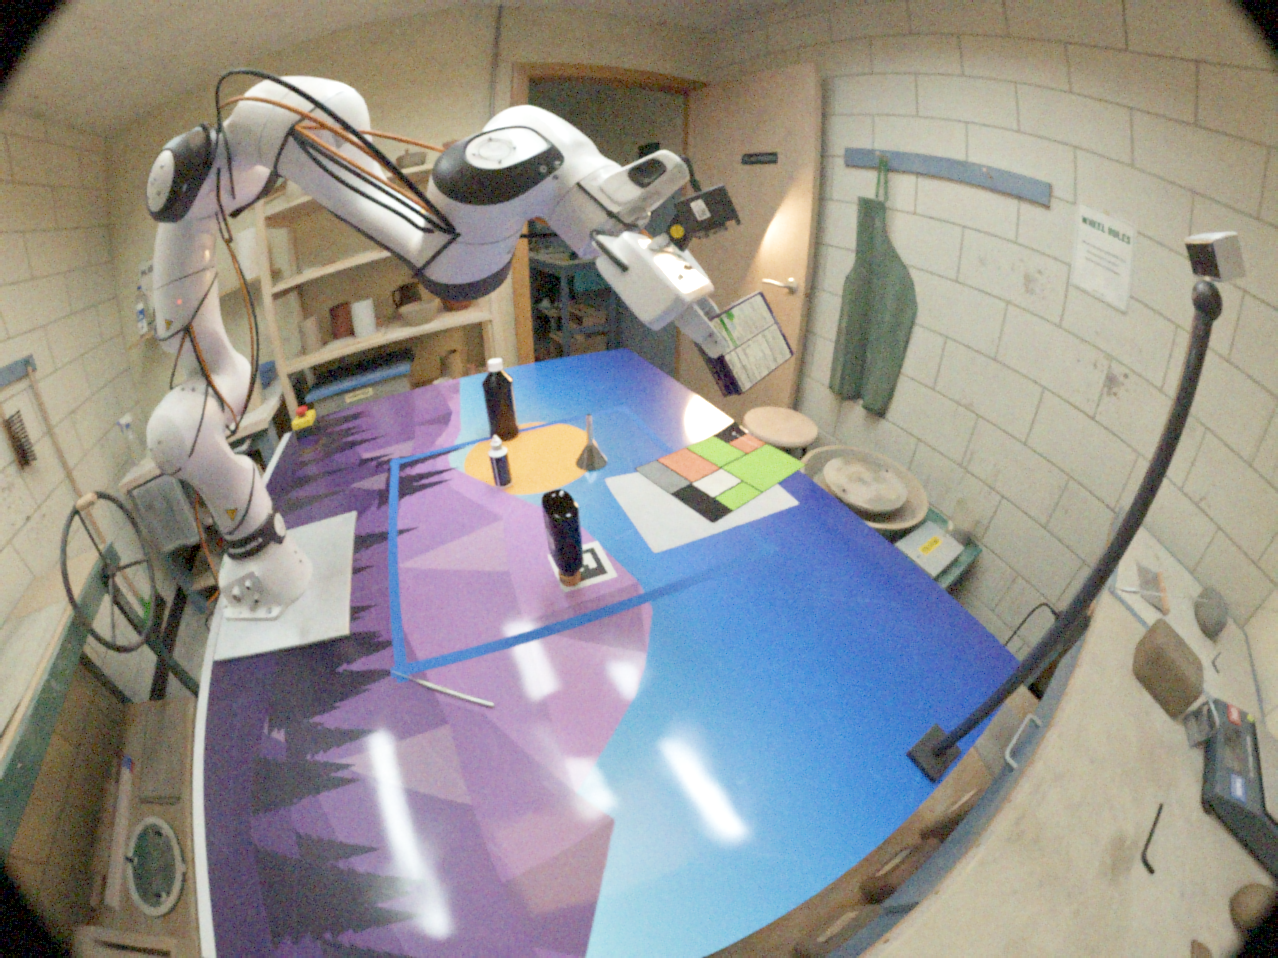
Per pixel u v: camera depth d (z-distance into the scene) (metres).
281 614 0.475
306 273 1.038
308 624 0.476
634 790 0.364
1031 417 0.936
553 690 0.464
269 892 0.131
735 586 0.611
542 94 2.527
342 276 1.409
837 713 0.431
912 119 0.879
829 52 0.966
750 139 1.443
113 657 0.446
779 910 0.234
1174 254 0.279
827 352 1.680
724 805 0.347
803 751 0.394
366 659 0.460
